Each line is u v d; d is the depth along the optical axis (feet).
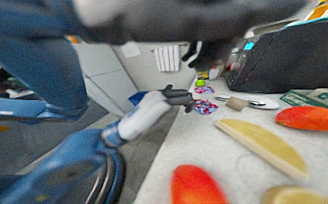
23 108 0.866
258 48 0.757
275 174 0.413
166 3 0.201
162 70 2.969
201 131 0.690
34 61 0.369
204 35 0.249
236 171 0.443
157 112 0.415
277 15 0.201
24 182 0.338
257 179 0.407
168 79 3.476
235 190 0.385
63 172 0.335
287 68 0.783
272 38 0.684
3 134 4.908
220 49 0.349
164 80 3.610
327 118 0.470
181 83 3.371
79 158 0.351
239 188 0.389
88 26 0.274
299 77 0.799
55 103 0.706
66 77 0.504
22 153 3.488
